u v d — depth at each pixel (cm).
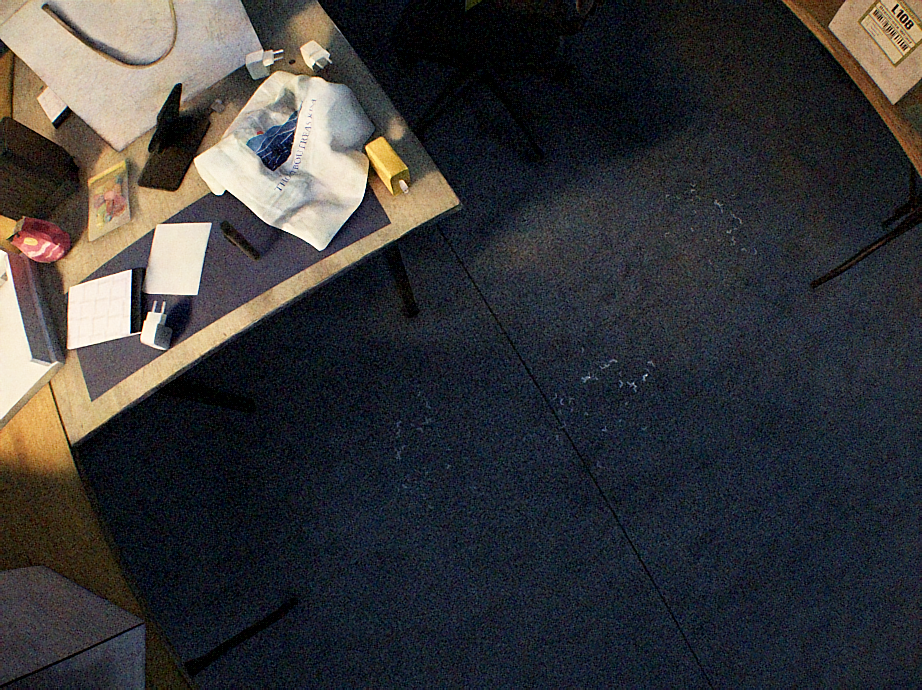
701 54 173.7
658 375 151.3
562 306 155.0
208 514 144.2
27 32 45.7
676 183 162.6
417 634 138.3
